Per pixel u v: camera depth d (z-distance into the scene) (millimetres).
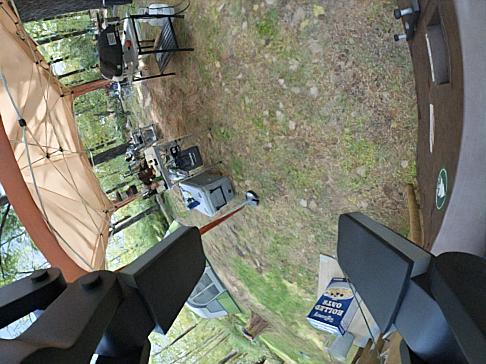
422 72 283
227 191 2253
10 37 592
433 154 276
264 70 1150
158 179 1758
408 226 762
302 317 2484
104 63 1280
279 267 2295
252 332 4523
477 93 68
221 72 1496
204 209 2198
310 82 941
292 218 1658
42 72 1394
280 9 784
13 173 565
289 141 1301
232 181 2248
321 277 633
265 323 4657
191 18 1386
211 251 5204
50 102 1888
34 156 1579
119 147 7827
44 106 1693
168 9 1430
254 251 2698
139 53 1265
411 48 334
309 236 1564
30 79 1141
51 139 1959
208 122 2072
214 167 2467
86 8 2983
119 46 1191
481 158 83
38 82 1348
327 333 2050
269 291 3062
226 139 1942
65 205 1841
